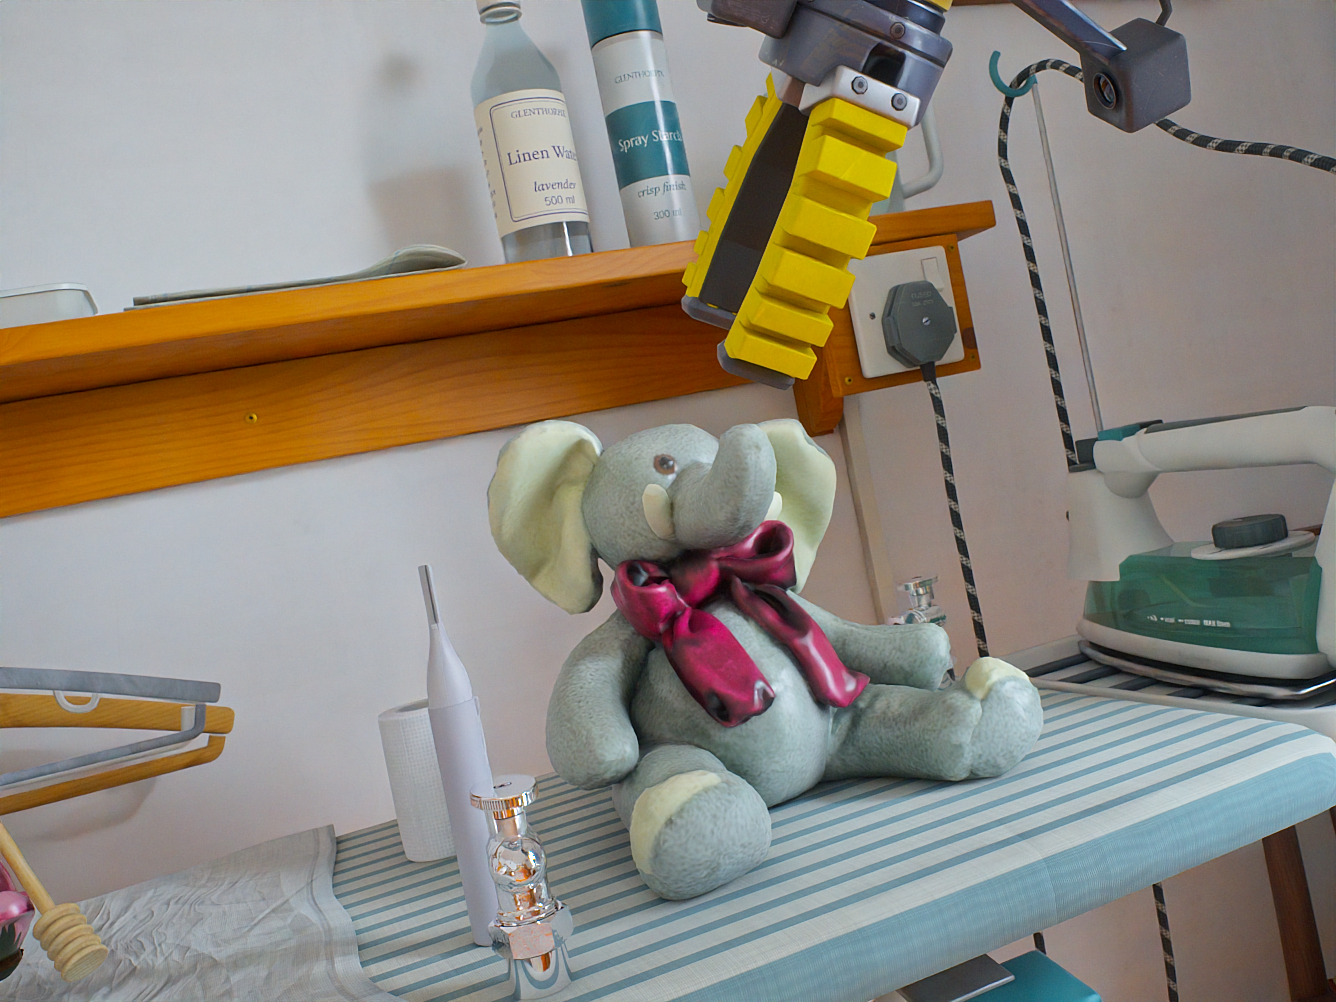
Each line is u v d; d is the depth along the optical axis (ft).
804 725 1.960
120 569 2.887
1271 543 2.355
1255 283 4.244
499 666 3.201
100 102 2.927
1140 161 4.087
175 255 2.971
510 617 3.219
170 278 2.964
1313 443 2.181
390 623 3.106
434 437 3.112
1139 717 2.119
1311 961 3.673
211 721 2.754
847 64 1.103
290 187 3.078
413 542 3.138
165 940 1.942
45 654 2.817
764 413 3.526
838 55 1.102
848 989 1.475
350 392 3.041
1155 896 3.177
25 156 2.860
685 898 1.664
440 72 3.235
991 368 3.823
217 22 3.036
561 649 3.264
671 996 1.410
